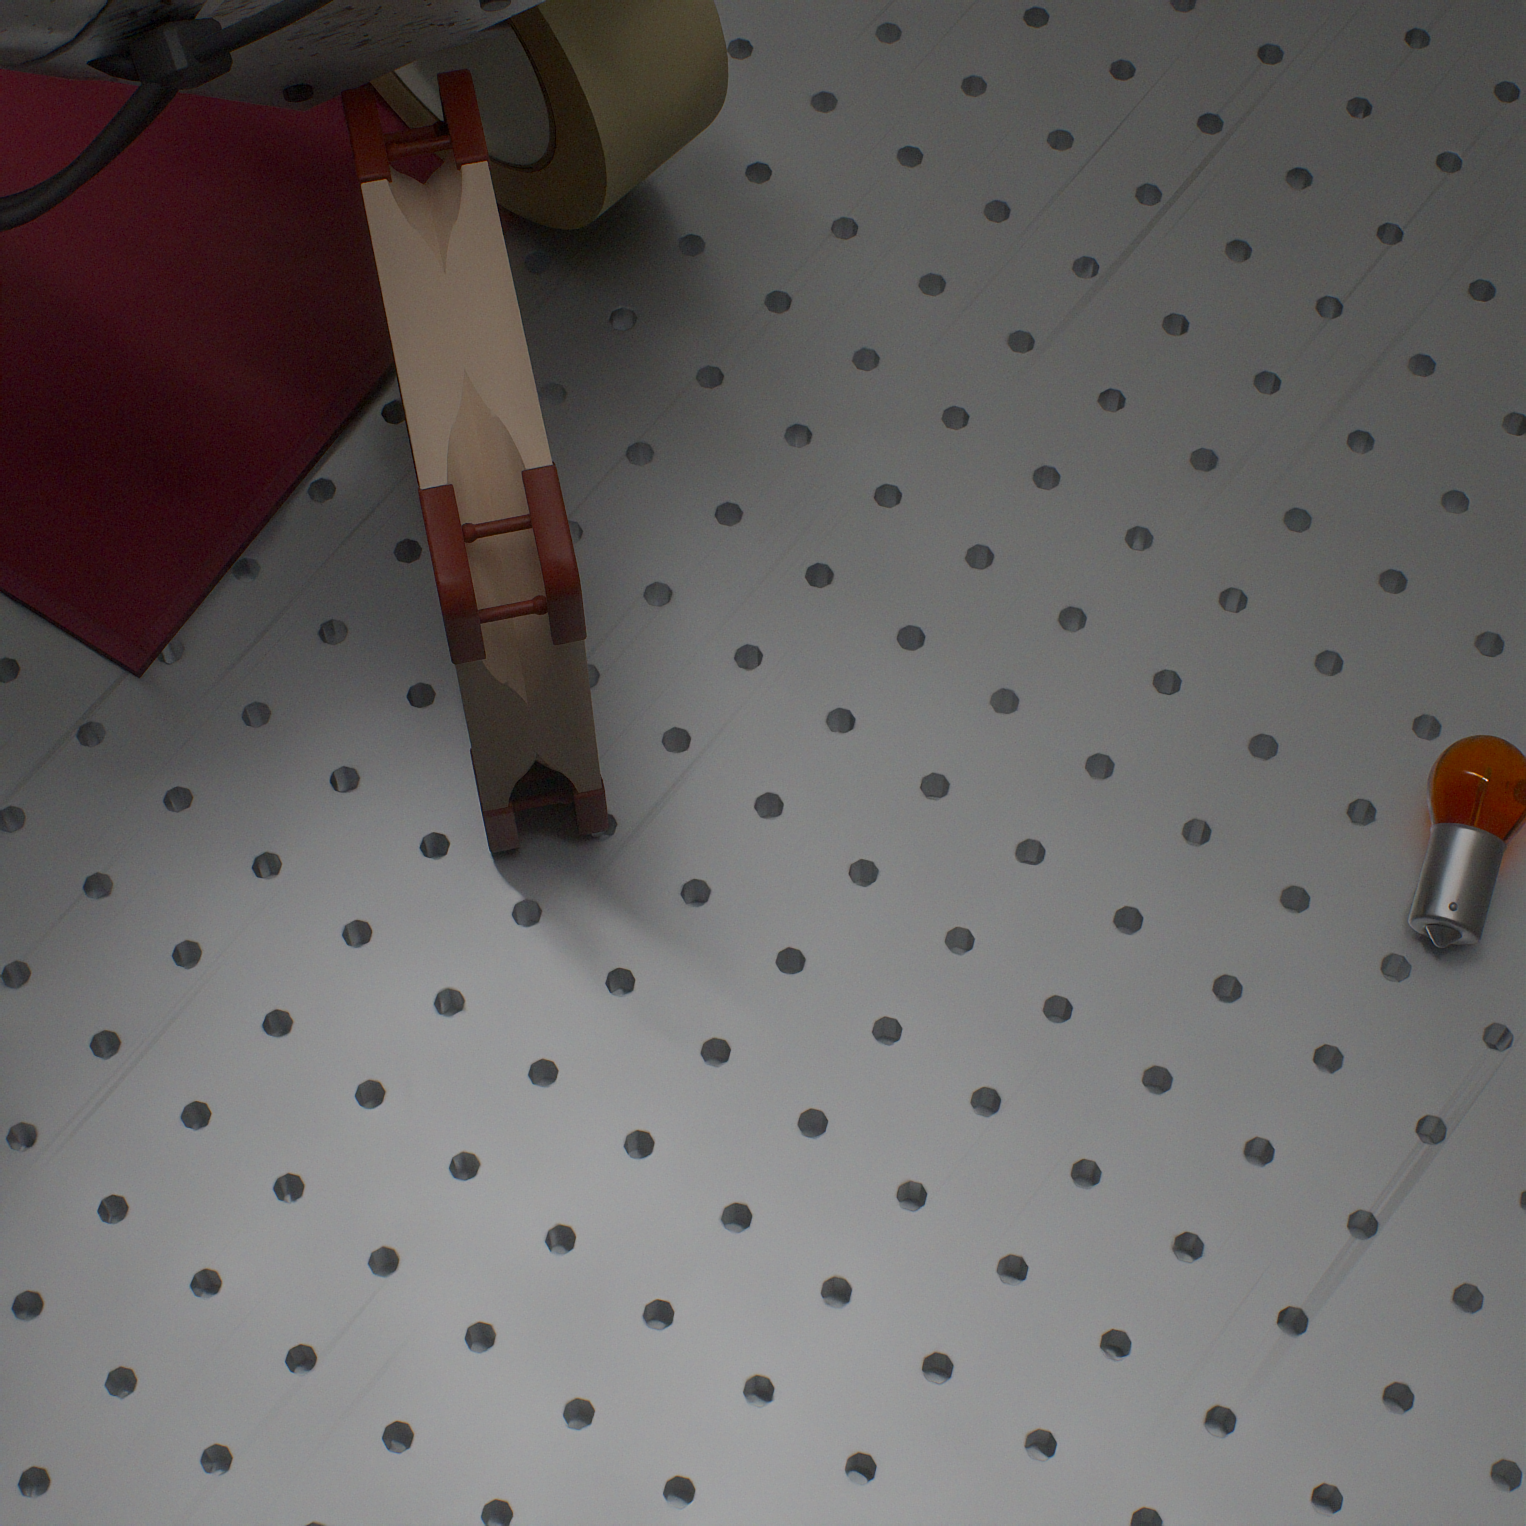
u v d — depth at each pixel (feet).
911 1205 2.288
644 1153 2.304
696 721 2.399
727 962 2.321
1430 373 2.539
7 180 2.583
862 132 2.613
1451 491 2.480
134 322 2.529
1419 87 2.629
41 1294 2.223
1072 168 2.598
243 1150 2.265
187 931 2.332
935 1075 2.286
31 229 2.564
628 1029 2.301
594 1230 2.241
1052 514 2.469
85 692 2.410
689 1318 2.215
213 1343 2.209
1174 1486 2.167
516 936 2.330
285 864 2.353
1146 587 2.443
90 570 2.440
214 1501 2.165
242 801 2.374
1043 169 2.598
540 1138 2.268
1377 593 2.441
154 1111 2.277
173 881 2.348
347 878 2.348
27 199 1.910
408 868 2.351
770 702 2.405
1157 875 2.348
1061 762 2.385
